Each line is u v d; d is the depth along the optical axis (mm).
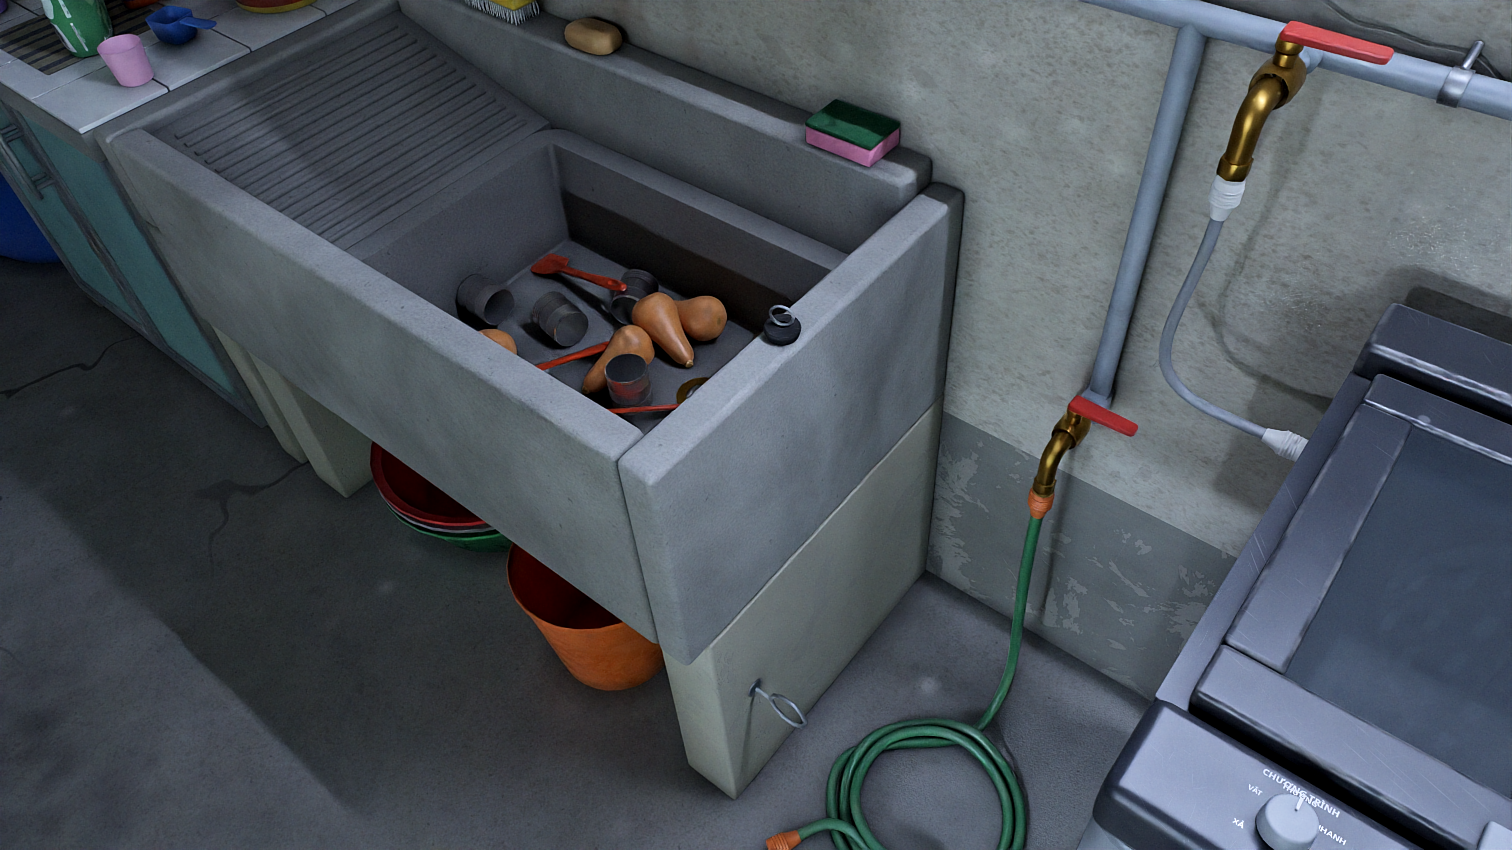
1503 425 879
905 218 1276
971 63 1193
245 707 1791
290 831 1642
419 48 1715
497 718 1754
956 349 1500
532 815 1640
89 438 2241
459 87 1688
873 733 1671
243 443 2209
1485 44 865
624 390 1453
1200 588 1479
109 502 2117
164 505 2105
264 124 1580
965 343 1481
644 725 1732
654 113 1498
